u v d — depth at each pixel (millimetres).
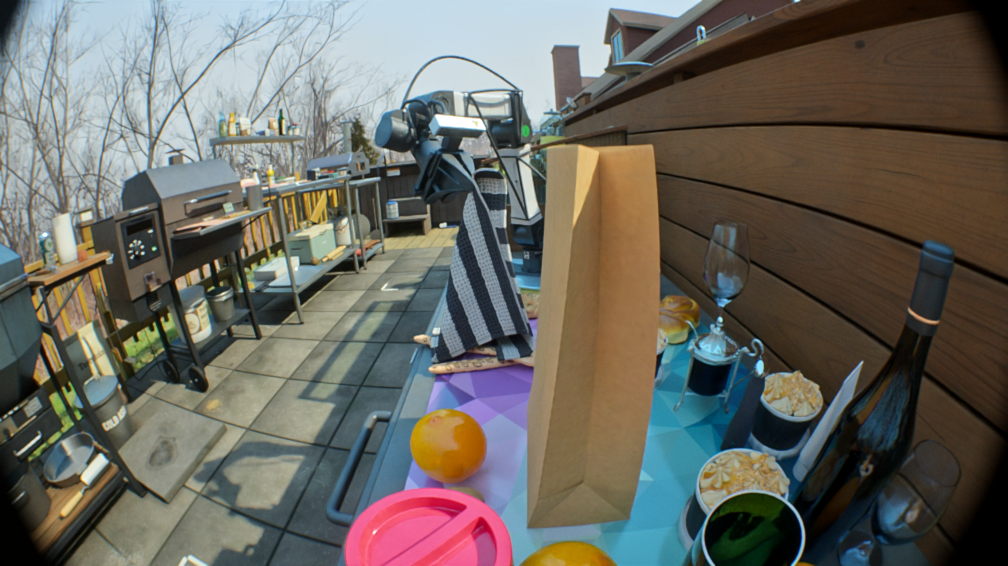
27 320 317
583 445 272
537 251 954
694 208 890
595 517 274
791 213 486
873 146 262
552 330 253
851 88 277
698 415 402
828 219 386
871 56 215
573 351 235
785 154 481
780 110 468
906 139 197
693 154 860
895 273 242
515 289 545
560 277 228
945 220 150
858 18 225
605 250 241
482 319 588
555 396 231
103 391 735
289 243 2660
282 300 2606
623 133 1190
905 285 223
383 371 1669
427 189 599
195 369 1287
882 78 210
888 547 94
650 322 217
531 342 567
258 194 1622
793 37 399
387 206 4561
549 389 250
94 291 778
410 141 596
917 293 104
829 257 388
